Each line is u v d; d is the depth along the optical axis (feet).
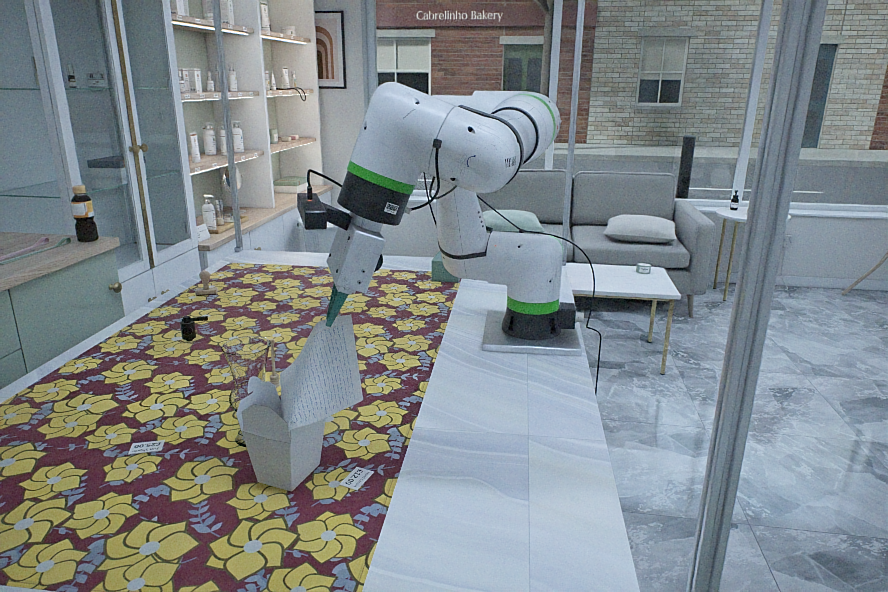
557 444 3.777
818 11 1.251
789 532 6.499
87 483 3.374
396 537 2.998
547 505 3.233
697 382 9.736
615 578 2.761
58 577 2.738
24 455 3.620
